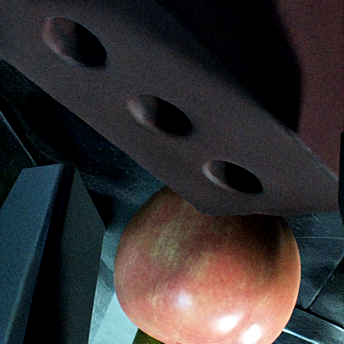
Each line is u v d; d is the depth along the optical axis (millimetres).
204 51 73
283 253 202
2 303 56
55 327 60
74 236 70
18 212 68
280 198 105
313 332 351
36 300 59
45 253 64
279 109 80
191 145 102
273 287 194
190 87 83
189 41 73
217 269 184
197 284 182
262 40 79
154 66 82
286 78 82
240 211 121
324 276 282
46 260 63
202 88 82
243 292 185
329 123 88
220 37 74
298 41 85
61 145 278
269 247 192
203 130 94
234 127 88
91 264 76
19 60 101
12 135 213
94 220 79
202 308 182
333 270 271
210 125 91
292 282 203
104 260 503
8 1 84
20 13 86
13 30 92
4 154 208
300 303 349
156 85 87
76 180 74
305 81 85
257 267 187
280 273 198
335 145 88
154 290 188
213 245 186
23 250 62
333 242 237
